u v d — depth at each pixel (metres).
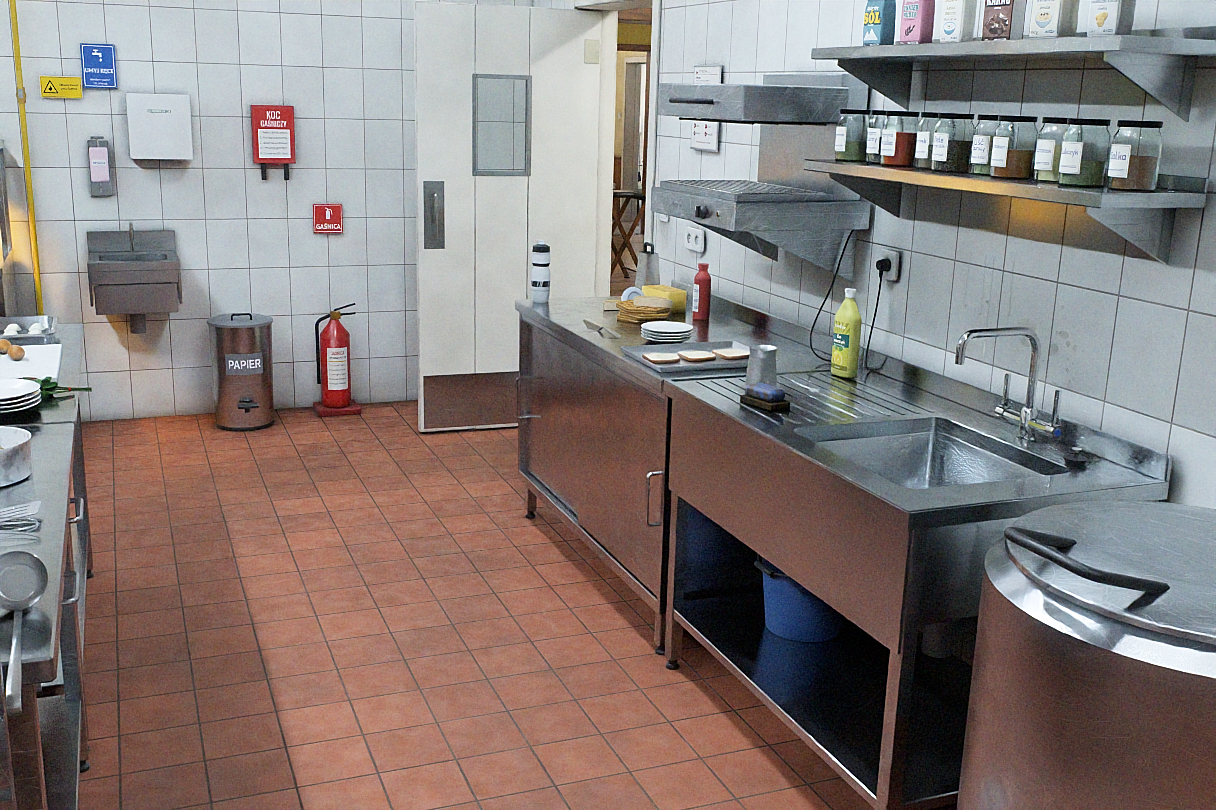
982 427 3.062
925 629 3.001
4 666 1.688
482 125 6.487
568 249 6.071
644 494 3.718
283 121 6.039
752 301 4.411
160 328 6.136
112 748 3.138
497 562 4.448
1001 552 2.159
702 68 4.613
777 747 3.237
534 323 4.593
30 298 5.881
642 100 20.592
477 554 4.519
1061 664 1.895
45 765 2.685
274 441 5.871
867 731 2.932
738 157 4.435
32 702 1.734
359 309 6.485
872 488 2.542
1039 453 2.848
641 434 3.708
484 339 6.040
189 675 3.536
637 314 4.301
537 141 5.883
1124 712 1.826
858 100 3.617
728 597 3.692
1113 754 1.848
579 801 2.964
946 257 3.361
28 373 3.270
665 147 5.012
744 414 3.121
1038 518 2.221
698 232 4.730
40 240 5.835
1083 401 2.916
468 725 3.303
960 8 2.952
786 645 3.380
